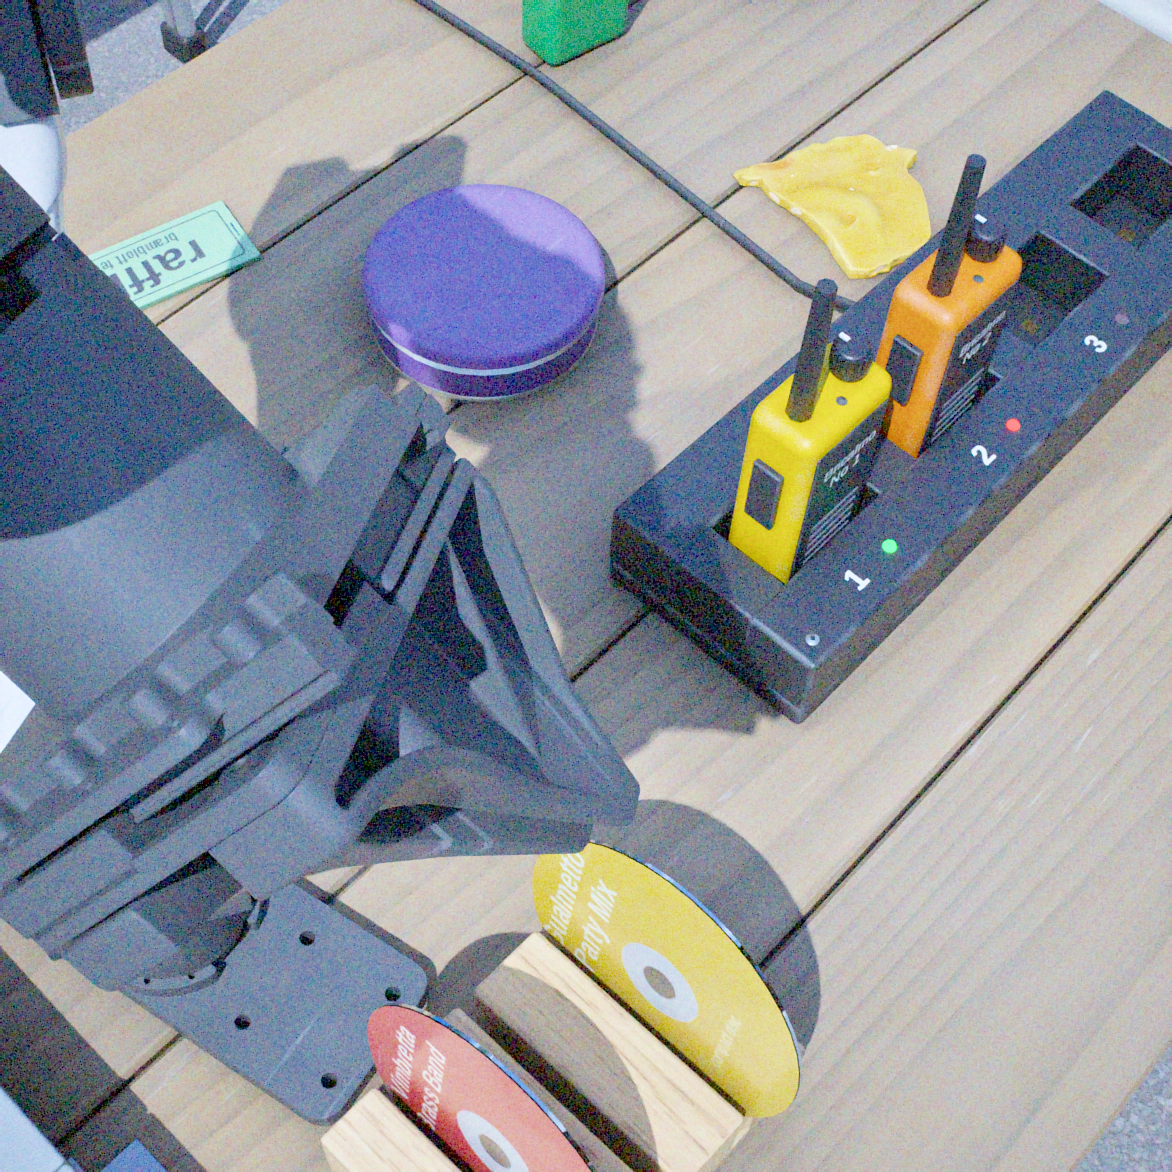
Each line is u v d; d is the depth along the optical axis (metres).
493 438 0.805
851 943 0.677
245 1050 0.632
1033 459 0.757
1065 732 0.732
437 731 0.302
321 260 0.861
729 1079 0.594
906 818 0.708
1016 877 0.695
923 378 0.716
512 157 0.906
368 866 0.694
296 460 0.295
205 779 0.261
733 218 0.888
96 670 0.260
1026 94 0.952
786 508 0.680
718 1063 0.593
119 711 0.254
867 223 0.879
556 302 0.807
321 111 0.920
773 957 0.674
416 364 0.806
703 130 0.923
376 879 0.684
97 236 0.865
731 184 0.902
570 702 0.343
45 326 0.251
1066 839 0.705
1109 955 0.678
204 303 0.843
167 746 0.236
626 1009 0.621
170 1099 0.632
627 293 0.857
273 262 0.859
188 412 0.264
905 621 0.759
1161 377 0.843
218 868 0.274
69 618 0.256
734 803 0.708
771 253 0.876
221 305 0.843
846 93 0.945
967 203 0.647
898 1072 0.649
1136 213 0.884
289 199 0.883
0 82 0.466
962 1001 0.666
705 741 0.723
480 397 0.812
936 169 0.915
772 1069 0.568
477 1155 0.572
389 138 0.910
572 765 0.334
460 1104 0.555
